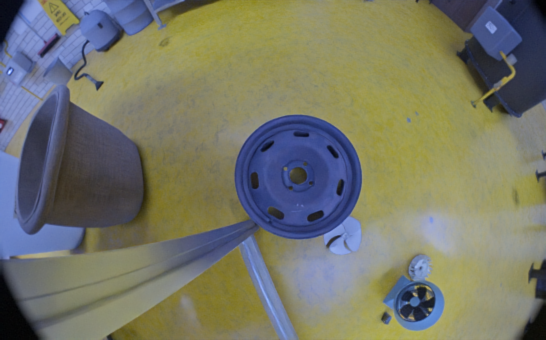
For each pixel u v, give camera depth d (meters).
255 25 1.088
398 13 1.242
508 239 0.586
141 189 0.692
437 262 0.616
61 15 0.605
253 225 0.643
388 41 1.060
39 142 0.342
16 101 0.748
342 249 0.656
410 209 0.707
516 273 0.480
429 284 0.432
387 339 0.509
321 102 0.873
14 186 0.242
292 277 0.637
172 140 0.819
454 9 1.238
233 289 0.619
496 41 0.497
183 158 0.790
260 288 0.437
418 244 0.654
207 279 0.629
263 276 0.449
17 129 0.981
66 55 1.011
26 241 0.258
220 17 1.148
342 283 0.622
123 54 1.092
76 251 0.610
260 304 0.599
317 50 0.995
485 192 0.707
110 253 0.071
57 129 0.273
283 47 1.002
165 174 0.767
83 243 0.633
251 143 0.621
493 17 0.436
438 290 0.400
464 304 0.507
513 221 0.620
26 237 0.261
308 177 0.636
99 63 1.100
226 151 0.798
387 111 0.862
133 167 0.666
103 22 0.903
